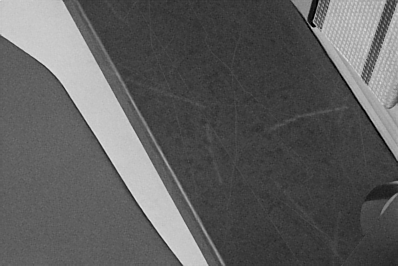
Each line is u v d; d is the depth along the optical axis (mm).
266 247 384
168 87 410
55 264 57
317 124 414
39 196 62
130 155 411
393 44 327
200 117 406
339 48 359
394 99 343
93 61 429
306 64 427
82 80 424
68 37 433
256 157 402
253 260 381
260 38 430
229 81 417
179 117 404
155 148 398
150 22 423
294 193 397
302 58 429
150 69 412
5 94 72
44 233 59
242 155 401
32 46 427
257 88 417
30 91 74
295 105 417
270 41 430
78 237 60
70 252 58
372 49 340
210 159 398
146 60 414
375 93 349
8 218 59
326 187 401
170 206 404
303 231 390
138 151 413
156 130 400
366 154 412
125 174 407
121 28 419
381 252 141
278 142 407
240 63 422
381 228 144
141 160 411
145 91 407
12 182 62
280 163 403
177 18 427
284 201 395
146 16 424
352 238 393
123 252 60
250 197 393
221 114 408
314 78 425
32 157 66
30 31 431
